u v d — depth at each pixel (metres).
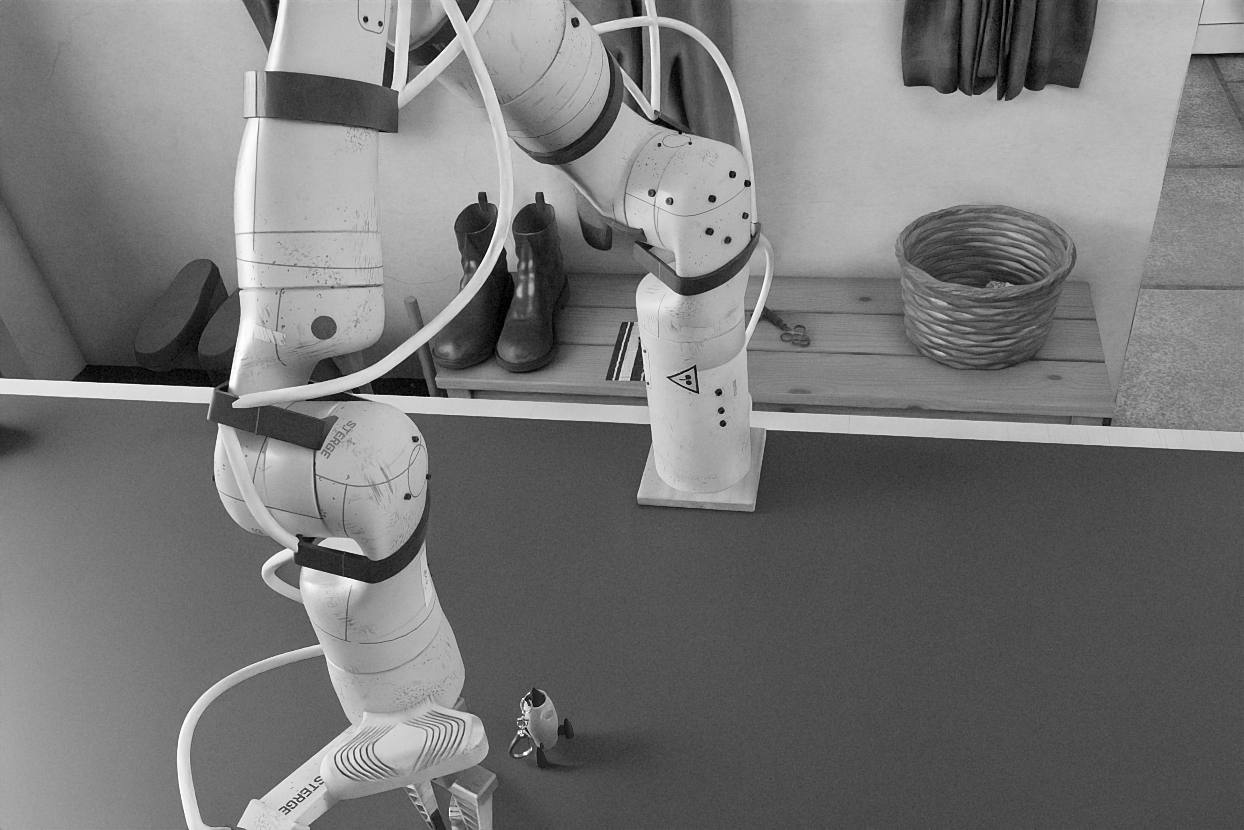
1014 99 1.773
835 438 1.072
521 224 2.002
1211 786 0.750
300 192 0.510
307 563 0.553
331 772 0.592
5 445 1.211
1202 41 3.656
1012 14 1.589
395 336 2.371
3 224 2.362
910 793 0.770
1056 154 1.821
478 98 0.672
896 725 0.814
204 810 0.821
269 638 0.948
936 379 1.779
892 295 1.980
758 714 0.834
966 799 0.762
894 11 1.728
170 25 2.001
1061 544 0.934
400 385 2.460
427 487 0.594
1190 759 0.767
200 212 2.266
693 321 0.888
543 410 1.161
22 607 1.010
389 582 0.566
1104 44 1.692
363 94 0.518
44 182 2.298
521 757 0.820
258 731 0.872
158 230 2.321
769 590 0.929
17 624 0.994
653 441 1.019
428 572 0.614
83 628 0.981
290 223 0.511
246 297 0.527
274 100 0.501
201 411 1.222
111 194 2.283
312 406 0.549
